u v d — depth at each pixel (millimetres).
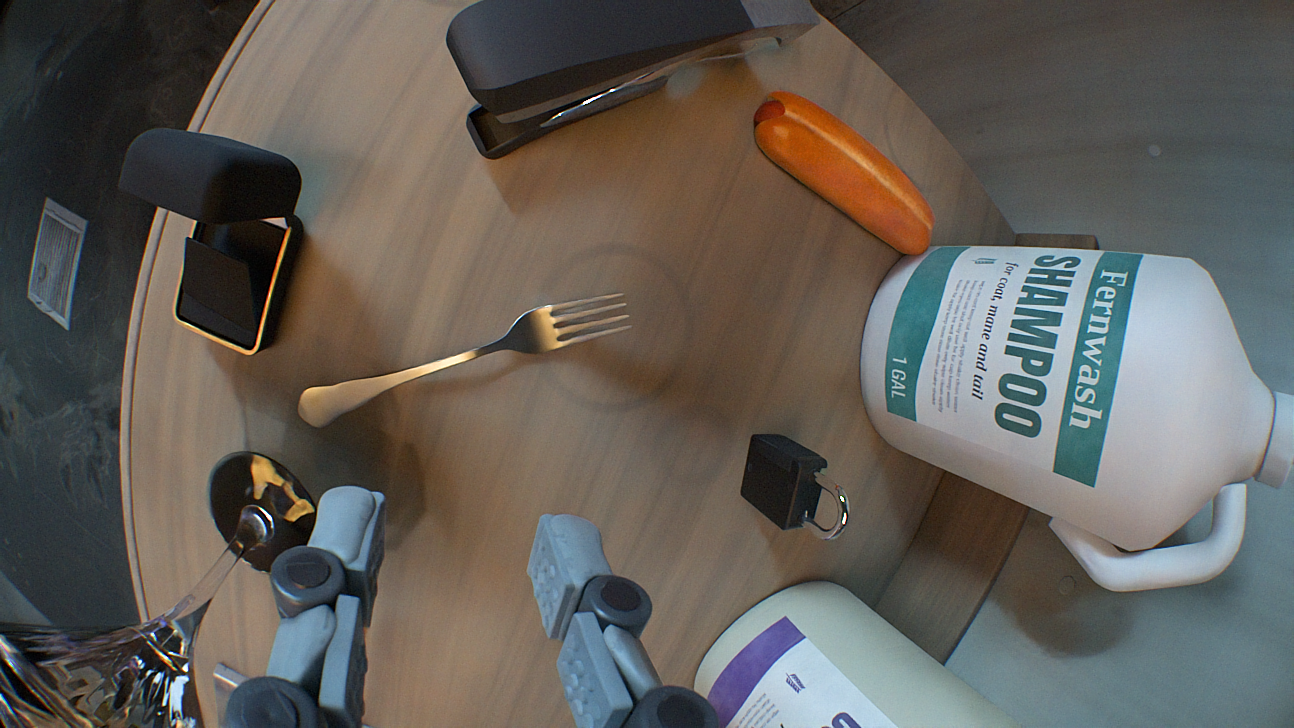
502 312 195
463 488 202
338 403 171
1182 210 180
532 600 226
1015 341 168
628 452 230
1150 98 198
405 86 157
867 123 248
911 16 586
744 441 254
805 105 199
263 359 155
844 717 179
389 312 176
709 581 267
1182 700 83
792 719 195
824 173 212
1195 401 84
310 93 140
